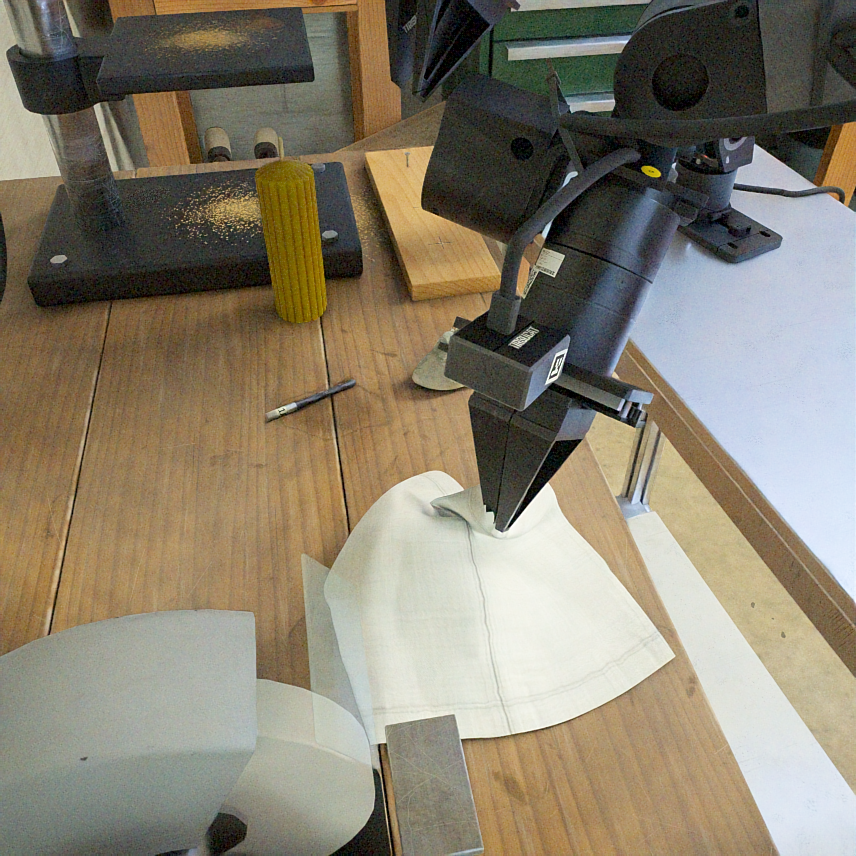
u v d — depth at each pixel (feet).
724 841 1.399
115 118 6.465
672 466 5.935
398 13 1.931
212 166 3.310
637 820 1.425
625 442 6.122
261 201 2.264
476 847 1.081
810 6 1.029
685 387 2.275
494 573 1.739
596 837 1.405
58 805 0.823
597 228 1.325
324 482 2.021
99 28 6.288
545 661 1.637
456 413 2.206
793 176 3.212
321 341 2.449
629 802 1.448
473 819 1.107
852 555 1.843
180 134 6.116
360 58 5.979
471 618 1.588
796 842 3.257
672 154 1.328
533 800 1.451
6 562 1.845
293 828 1.079
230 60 2.291
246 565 1.835
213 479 2.031
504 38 5.637
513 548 1.851
